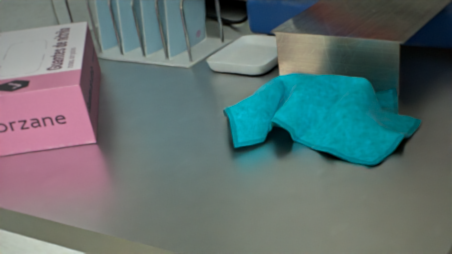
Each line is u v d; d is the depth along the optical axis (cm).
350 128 60.5
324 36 69.5
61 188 59.7
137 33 84.4
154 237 51.8
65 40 75.1
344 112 61.6
